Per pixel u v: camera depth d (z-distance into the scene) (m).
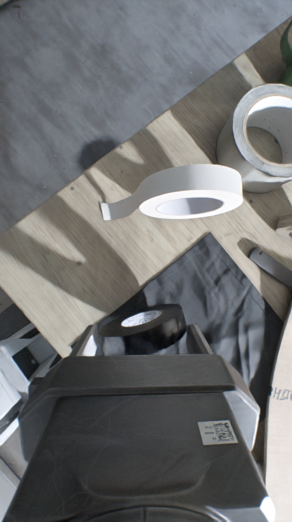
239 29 1.287
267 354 0.245
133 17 1.228
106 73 1.189
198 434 0.080
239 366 0.241
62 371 0.105
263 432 0.239
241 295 0.247
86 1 1.207
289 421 0.235
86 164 1.143
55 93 1.154
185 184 0.152
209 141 0.257
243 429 0.105
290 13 1.328
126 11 1.226
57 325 0.227
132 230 0.241
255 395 0.240
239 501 0.062
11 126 1.120
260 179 0.222
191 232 0.247
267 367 0.244
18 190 1.101
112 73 1.192
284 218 0.242
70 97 1.160
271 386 0.237
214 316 0.242
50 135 1.136
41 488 0.063
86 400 0.093
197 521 0.055
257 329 0.246
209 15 1.274
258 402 0.240
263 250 0.254
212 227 0.250
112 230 0.239
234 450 0.075
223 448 0.076
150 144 0.250
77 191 0.238
